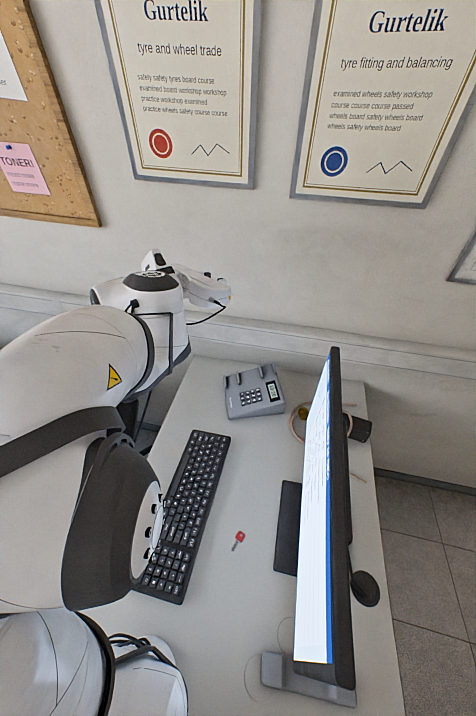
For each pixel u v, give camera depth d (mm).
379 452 1521
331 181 721
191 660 638
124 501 212
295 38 586
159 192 836
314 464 646
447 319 928
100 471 218
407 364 1022
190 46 613
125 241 966
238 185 770
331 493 461
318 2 544
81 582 193
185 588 703
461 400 1155
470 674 1166
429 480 1594
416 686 1139
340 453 504
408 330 984
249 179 755
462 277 818
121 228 937
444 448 1388
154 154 759
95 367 257
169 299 522
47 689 216
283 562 745
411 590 1327
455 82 576
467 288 849
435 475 1564
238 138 699
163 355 517
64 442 221
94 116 743
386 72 583
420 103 603
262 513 837
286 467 932
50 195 895
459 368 990
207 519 819
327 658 359
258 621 680
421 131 630
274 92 643
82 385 241
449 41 546
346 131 652
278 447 980
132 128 730
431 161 660
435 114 609
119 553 200
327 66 592
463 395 1135
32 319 1339
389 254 826
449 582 1352
